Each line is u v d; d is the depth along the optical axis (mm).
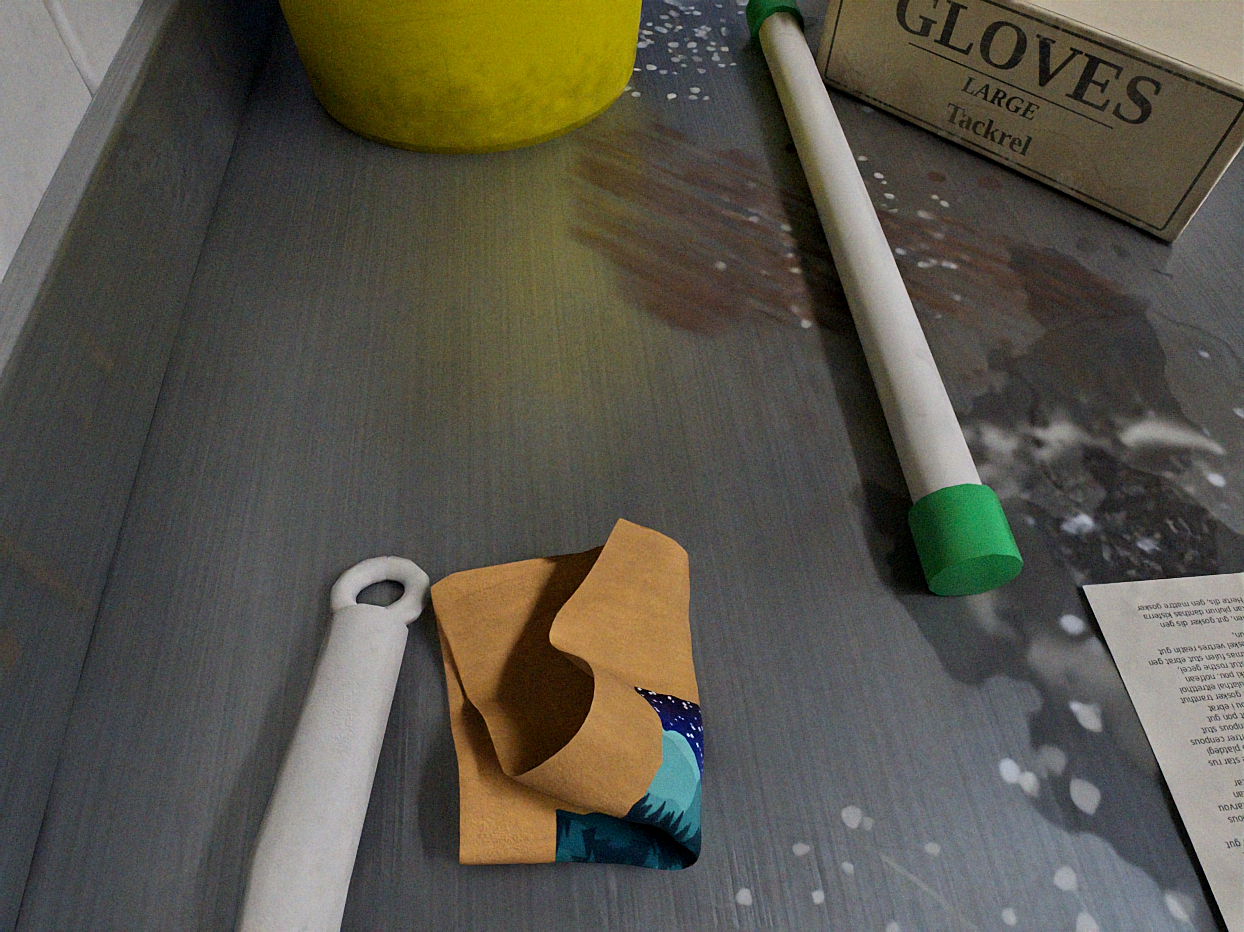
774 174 434
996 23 396
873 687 272
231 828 244
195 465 321
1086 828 246
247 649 277
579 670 267
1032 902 234
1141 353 362
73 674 265
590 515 310
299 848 199
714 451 328
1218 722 263
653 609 265
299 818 204
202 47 407
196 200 390
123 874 236
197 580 292
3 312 258
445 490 316
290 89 479
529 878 237
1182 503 316
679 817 219
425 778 253
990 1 392
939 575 275
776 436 333
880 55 448
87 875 235
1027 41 391
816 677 274
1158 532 308
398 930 229
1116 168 399
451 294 378
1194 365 358
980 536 270
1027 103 410
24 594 243
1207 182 375
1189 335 369
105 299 302
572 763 209
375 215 411
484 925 230
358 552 300
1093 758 259
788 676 274
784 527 308
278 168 433
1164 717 264
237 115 451
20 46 286
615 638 257
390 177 429
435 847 242
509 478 319
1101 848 243
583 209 415
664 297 376
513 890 235
